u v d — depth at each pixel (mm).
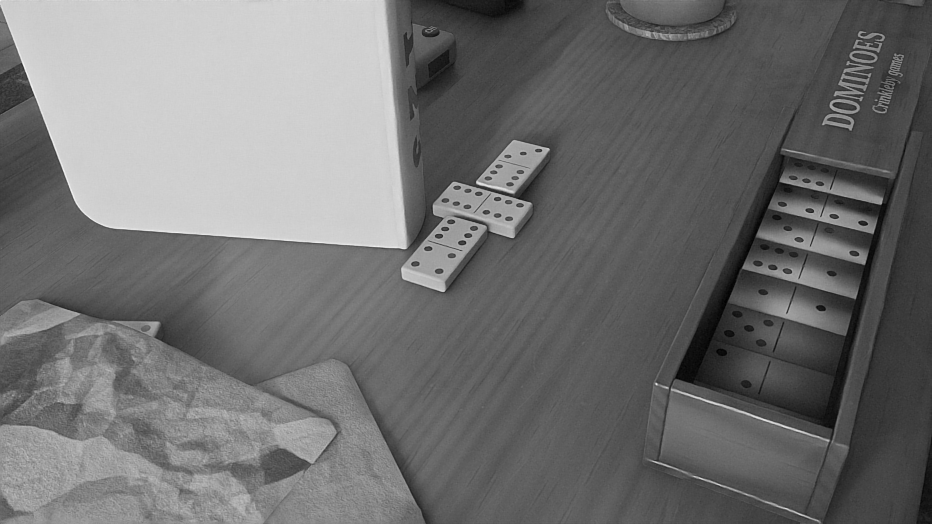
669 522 330
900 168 428
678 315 414
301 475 348
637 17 640
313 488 344
